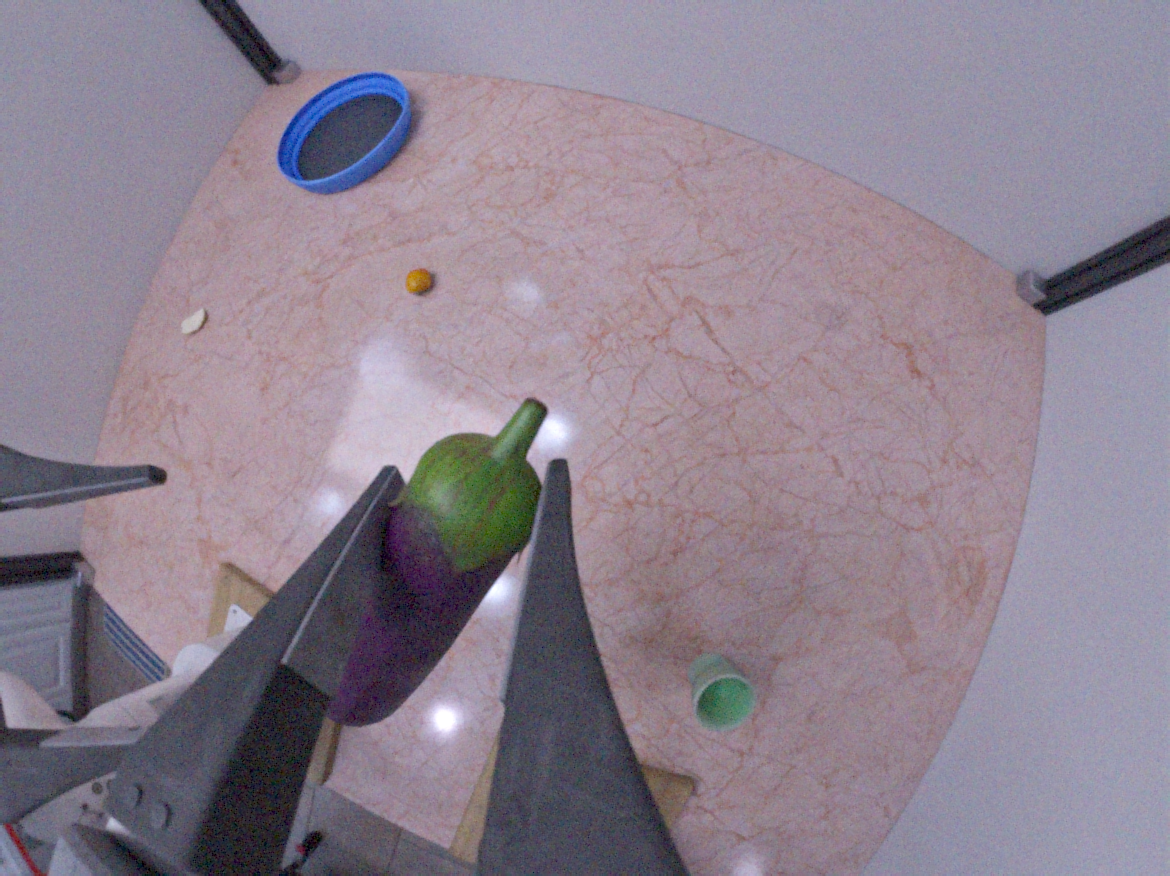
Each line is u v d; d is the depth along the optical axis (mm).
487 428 383
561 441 378
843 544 353
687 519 365
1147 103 111
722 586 357
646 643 355
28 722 116
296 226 424
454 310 398
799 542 356
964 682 325
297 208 427
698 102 381
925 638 336
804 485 361
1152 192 161
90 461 410
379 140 425
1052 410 330
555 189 406
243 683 59
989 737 264
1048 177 235
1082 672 201
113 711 175
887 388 365
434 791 348
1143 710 130
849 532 354
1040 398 351
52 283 291
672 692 349
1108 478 238
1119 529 213
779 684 343
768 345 377
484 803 328
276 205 431
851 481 359
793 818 323
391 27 368
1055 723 203
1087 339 289
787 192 392
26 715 119
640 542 365
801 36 258
